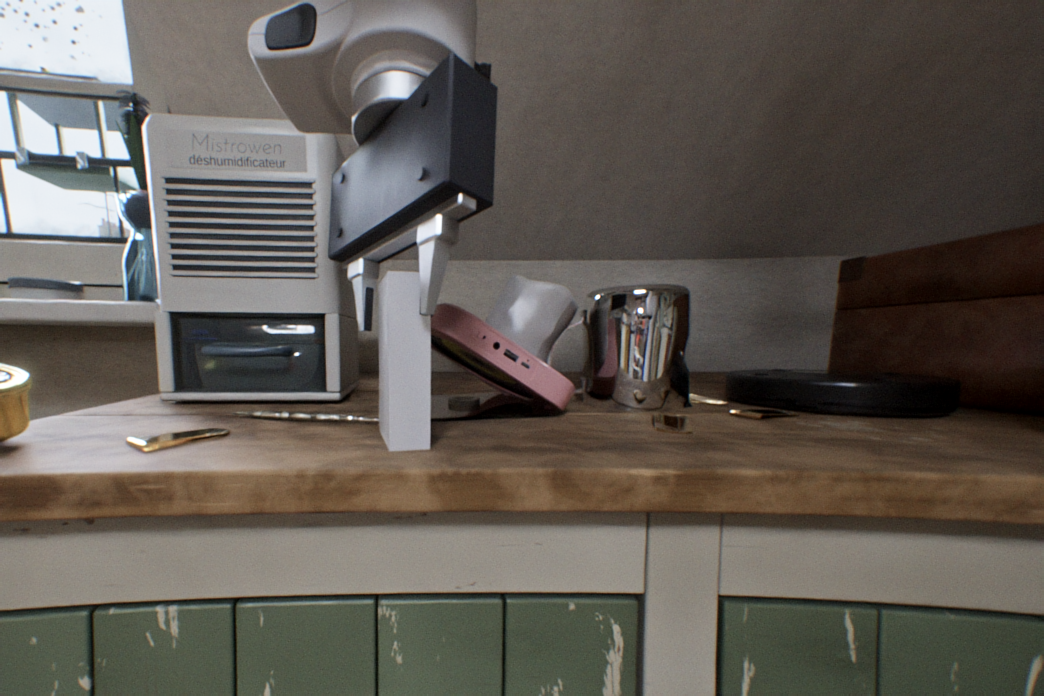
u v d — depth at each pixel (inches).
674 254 30.84
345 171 11.15
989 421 13.48
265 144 14.70
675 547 9.26
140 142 23.57
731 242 30.27
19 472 8.13
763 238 30.13
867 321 18.67
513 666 9.50
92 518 8.14
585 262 31.05
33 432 11.40
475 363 16.10
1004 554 9.42
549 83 23.02
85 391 31.29
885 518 9.31
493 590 9.32
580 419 13.15
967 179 27.89
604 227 29.14
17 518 8.08
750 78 23.29
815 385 14.26
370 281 11.00
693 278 31.35
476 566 9.26
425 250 8.69
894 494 8.38
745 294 31.55
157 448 9.58
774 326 31.85
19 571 9.04
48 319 22.32
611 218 28.68
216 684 9.39
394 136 9.23
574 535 9.23
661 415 12.88
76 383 31.21
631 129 24.76
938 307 16.48
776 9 21.42
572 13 21.06
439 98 8.00
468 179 7.97
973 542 9.39
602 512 9.19
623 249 30.43
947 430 12.13
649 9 21.10
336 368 15.57
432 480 8.18
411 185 8.53
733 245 30.45
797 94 23.95
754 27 21.82
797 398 14.60
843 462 8.90
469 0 9.55
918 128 25.59
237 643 9.32
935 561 9.42
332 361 15.54
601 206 28.04
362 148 10.45
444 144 7.75
